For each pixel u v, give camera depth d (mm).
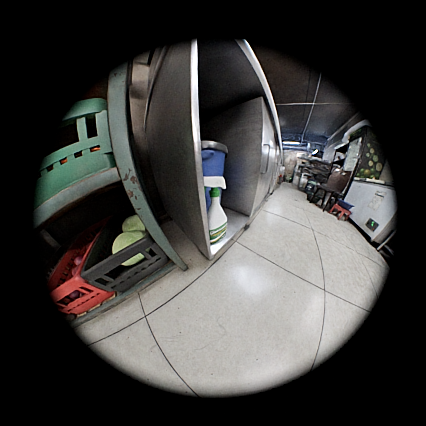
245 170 376
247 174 380
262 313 149
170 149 137
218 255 389
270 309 153
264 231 516
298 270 243
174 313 160
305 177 2067
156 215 603
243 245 434
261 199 635
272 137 360
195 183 126
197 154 97
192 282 274
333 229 385
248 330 110
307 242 364
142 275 179
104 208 286
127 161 73
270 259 334
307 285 170
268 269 292
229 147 363
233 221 455
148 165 426
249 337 89
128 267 197
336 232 342
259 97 112
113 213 347
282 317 114
